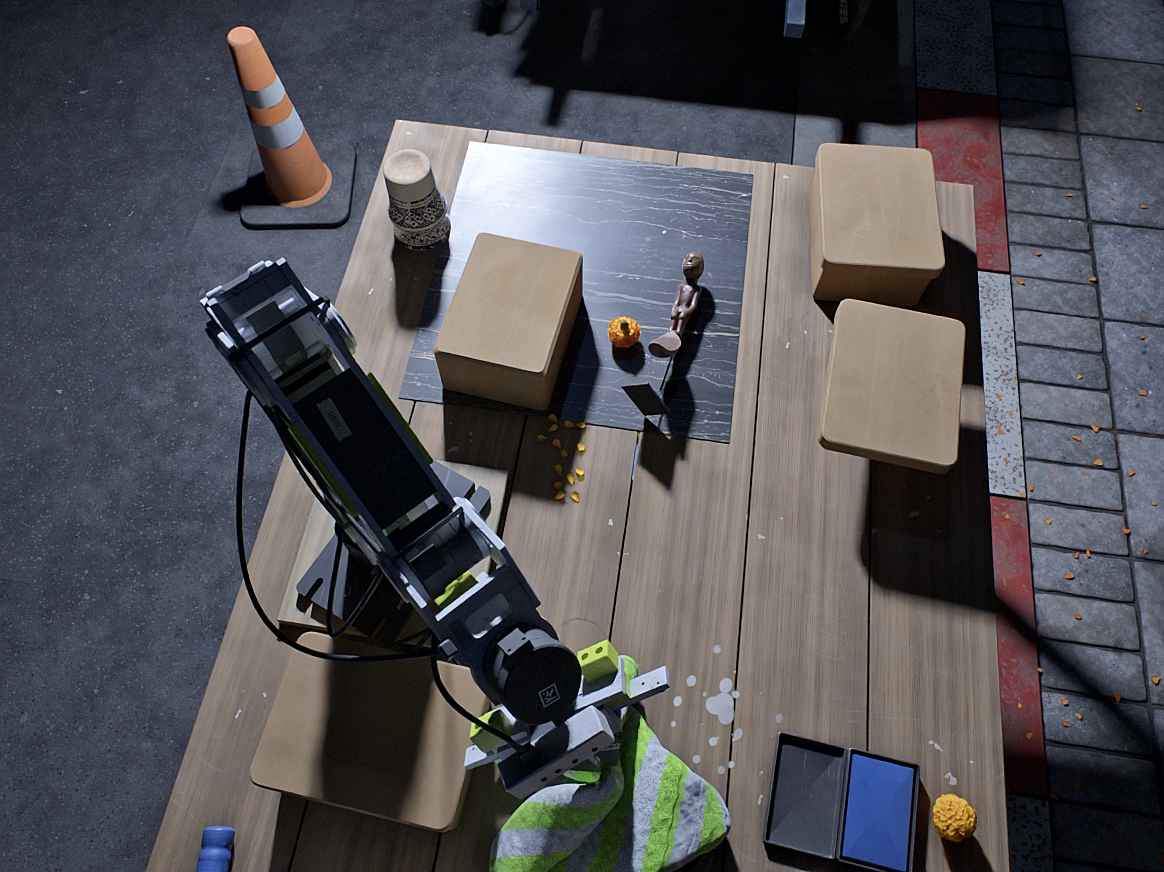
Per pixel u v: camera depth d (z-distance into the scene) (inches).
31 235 87.53
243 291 25.60
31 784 65.16
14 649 69.54
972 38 99.72
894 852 34.74
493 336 41.88
